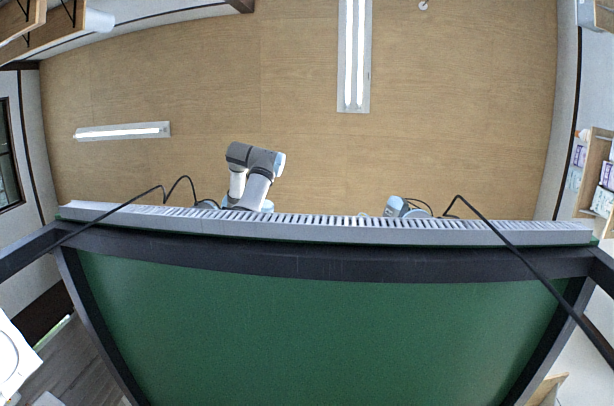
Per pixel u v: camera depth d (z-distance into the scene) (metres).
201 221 0.484
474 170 2.188
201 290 0.554
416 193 2.305
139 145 2.411
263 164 0.820
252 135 2.284
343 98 2.074
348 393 0.624
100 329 0.625
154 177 2.501
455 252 0.450
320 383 0.618
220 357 0.623
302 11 1.929
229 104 2.217
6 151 2.014
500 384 0.583
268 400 0.668
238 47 2.060
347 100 2.039
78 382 2.611
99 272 0.583
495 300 0.496
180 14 1.824
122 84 2.232
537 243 0.435
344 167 2.297
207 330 0.594
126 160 2.476
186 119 2.290
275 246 0.477
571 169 1.607
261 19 1.973
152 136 2.349
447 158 2.184
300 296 0.530
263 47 2.046
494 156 2.130
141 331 0.633
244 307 0.555
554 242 0.431
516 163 2.124
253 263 0.462
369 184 2.322
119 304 0.610
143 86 2.224
